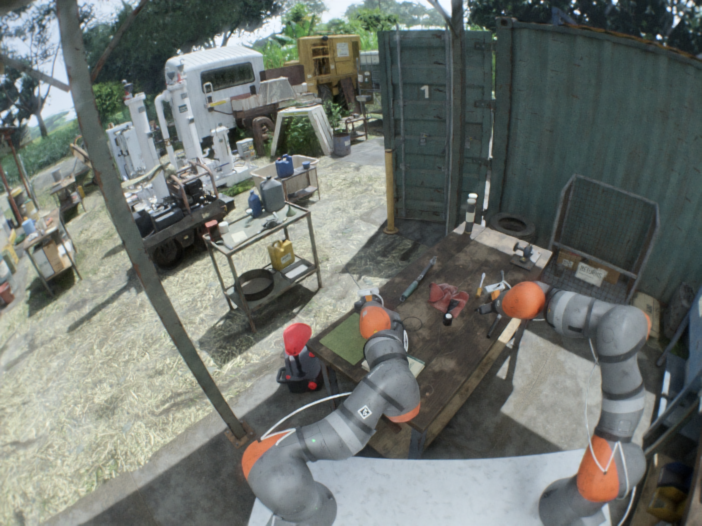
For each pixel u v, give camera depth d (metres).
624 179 2.358
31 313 3.352
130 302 3.368
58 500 1.482
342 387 2.335
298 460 0.812
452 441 1.896
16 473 1.555
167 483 1.742
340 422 0.854
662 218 2.182
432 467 1.115
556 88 2.452
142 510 1.560
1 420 1.955
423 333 1.546
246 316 3.048
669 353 1.824
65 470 1.704
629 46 1.712
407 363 1.088
